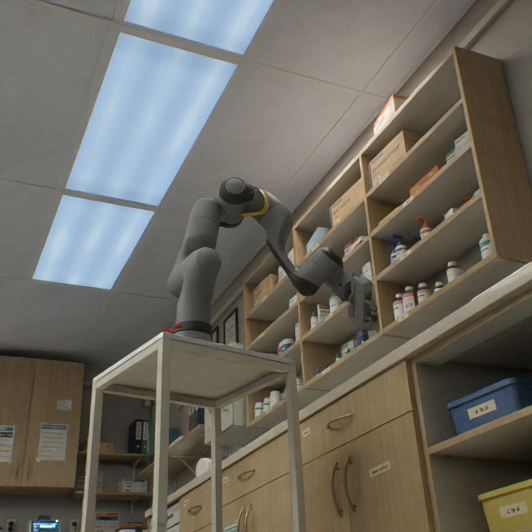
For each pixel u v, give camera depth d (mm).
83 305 5691
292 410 2202
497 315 1856
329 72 3519
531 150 2711
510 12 2951
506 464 2117
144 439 6504
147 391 2422
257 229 4785
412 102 3121
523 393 1843
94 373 6858
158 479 1860
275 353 4436
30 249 4894
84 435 6576
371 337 3100
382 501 2160
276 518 2778
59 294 5504
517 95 2831
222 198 2573
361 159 3418
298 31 3282
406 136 3169
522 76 2823
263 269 4413
